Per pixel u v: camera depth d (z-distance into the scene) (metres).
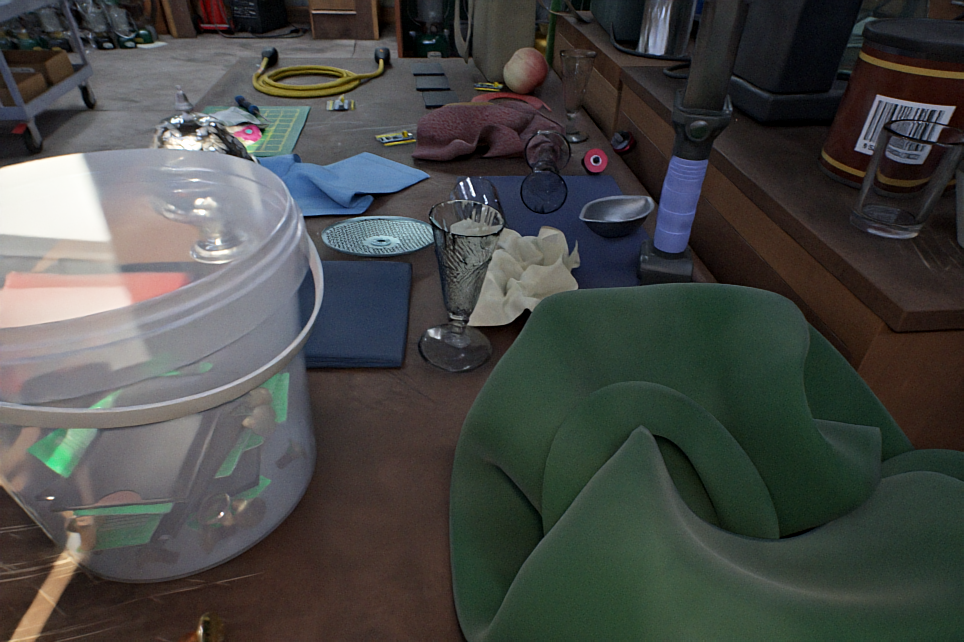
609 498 0.266
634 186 0.817
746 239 0.605
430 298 0.583
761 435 0.362
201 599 0.335
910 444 0.408
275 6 5.452
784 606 0.215
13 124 3.272
